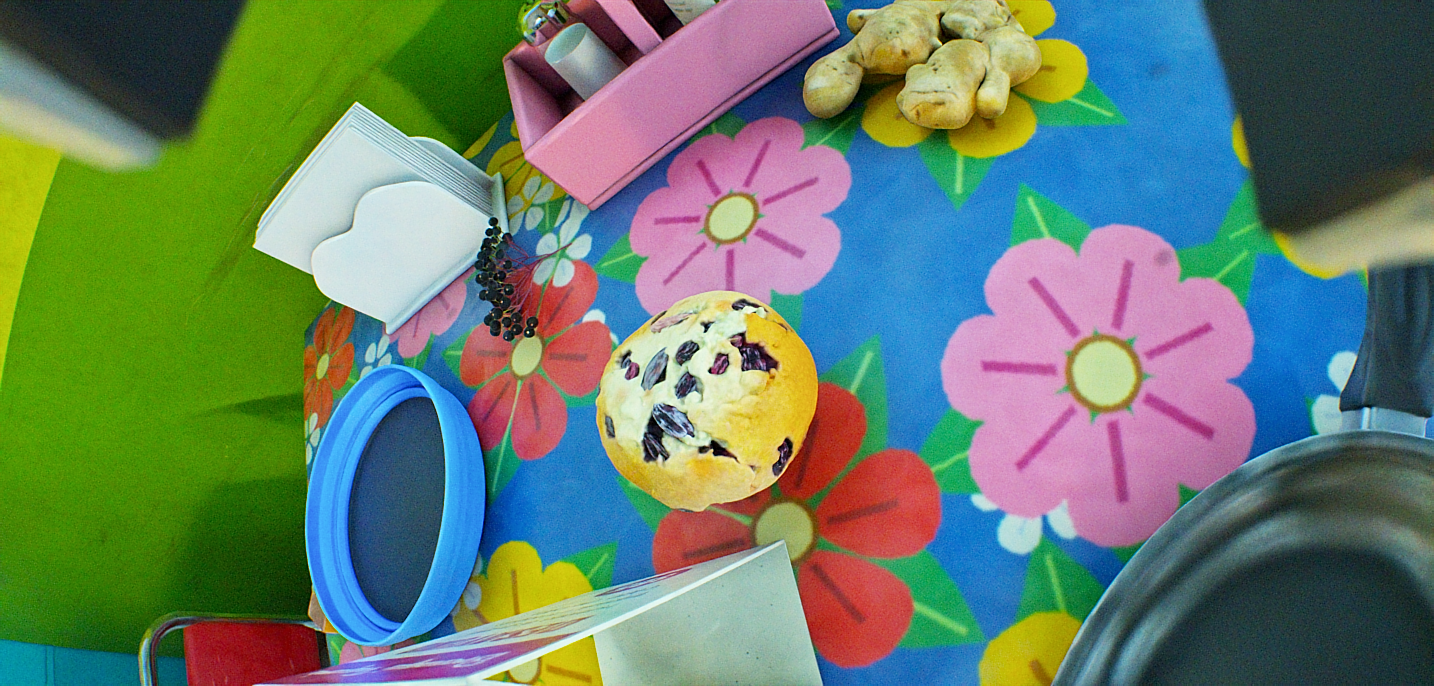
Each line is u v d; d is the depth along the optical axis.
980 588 0.193
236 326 0.560
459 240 0.377
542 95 0.367
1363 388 0.121
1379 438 0.112
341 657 0.341
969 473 0.209
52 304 0.391
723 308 0.200
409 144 0.334
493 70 0.496
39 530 0.582
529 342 0.338
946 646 0.191
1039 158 0.233
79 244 0.375
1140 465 0.180
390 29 0.417
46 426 0.478
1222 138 0.194
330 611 0.314
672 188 0.324
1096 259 0.210
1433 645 0.099
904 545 0.211
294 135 0.442
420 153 0.340
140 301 0.462
